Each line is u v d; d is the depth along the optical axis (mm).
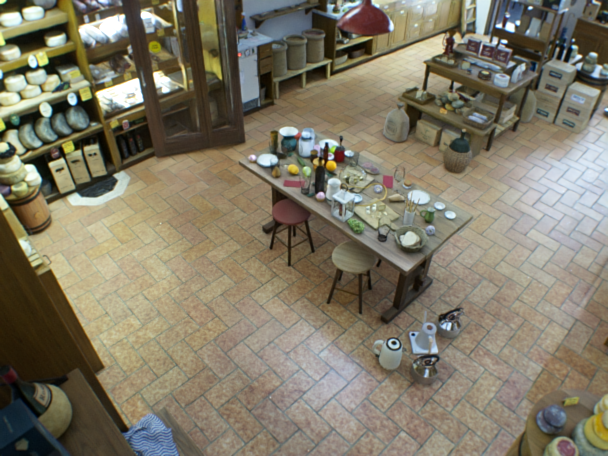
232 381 3102
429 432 2853
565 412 2034
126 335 3355
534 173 5011
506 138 5559
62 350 1490
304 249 4062
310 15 6436
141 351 3258
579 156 5307
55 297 2569
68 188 4490
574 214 4492
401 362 3233
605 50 6692
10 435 931
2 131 4293
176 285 3728
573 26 7178
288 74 6159
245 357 3245
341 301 3637
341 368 3193
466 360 3247
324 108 6015
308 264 3928
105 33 4344
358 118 5831
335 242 4134
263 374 3148
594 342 3357
